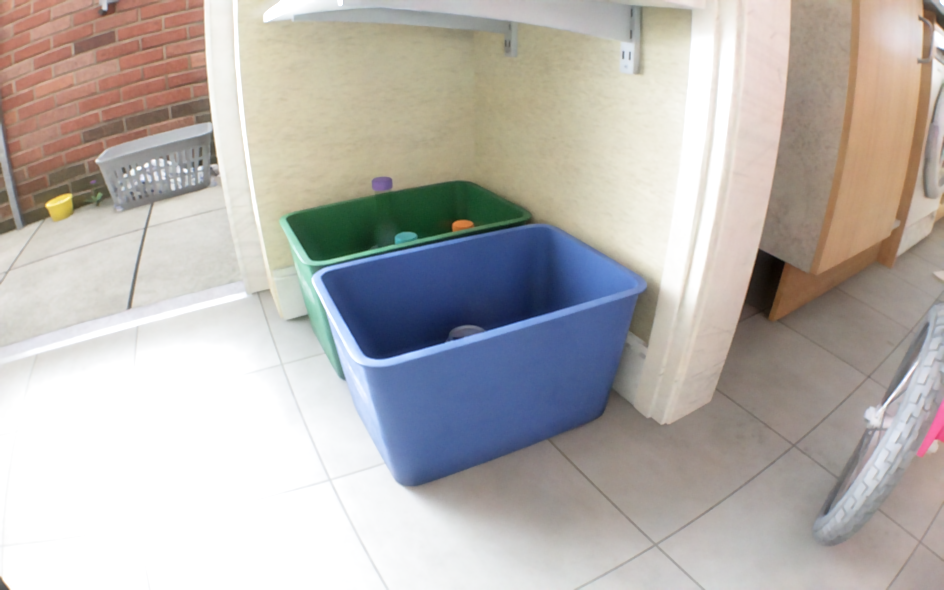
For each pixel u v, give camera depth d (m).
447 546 0.569
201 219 1.538
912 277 1.201
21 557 0.398
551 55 0.757
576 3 0.532
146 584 0.445
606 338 0.671
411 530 0.590
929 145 1.062
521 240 0.821
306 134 0.877
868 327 0.976
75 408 0.718
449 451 0.643
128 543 0.496
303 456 0.695
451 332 0.786
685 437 0.731
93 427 0.685
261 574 0.503
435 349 0.534
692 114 0.546
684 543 0.557
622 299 0.630
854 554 0.483
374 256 0.726
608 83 0.673
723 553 0.534
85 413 0.712
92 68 1.539
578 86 0.729
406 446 0.599
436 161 1.035
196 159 1.743
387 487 0.653
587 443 0.731
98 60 1.535
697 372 0.719
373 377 0.529
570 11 0.534
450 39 0.916
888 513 0.529
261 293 1.113
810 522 0.552
